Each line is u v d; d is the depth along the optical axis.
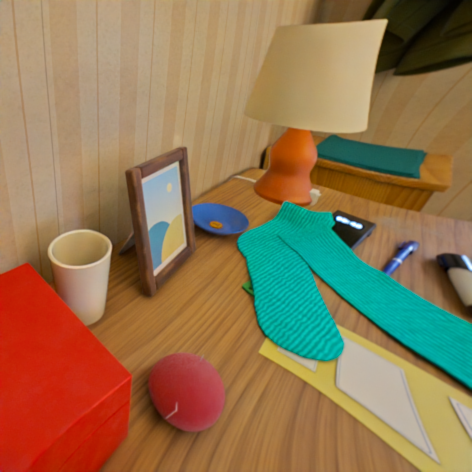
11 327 0.237
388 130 0.882
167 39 0.447
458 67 0.797
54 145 0.362
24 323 0.241
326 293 0.386
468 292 0.392
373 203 0.632
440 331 0.346
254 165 0.880
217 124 0.640
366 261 0.448
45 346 0.222
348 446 0.247
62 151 0.373
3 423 0.172
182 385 0.245
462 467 0.260
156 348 0.315
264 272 0.417
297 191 0.608
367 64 0.478
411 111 0.845
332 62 0.472
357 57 0.469
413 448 0.258
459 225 0.562
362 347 0.315
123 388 0.200
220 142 0.677
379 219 0.569
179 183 0.427
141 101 0.448
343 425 0.256
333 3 0.895
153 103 0.469
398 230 0.534
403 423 0.267
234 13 0.557
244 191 0.681
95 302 0.327
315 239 0.486
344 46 0.464
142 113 0.458
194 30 0.486
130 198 0.344
